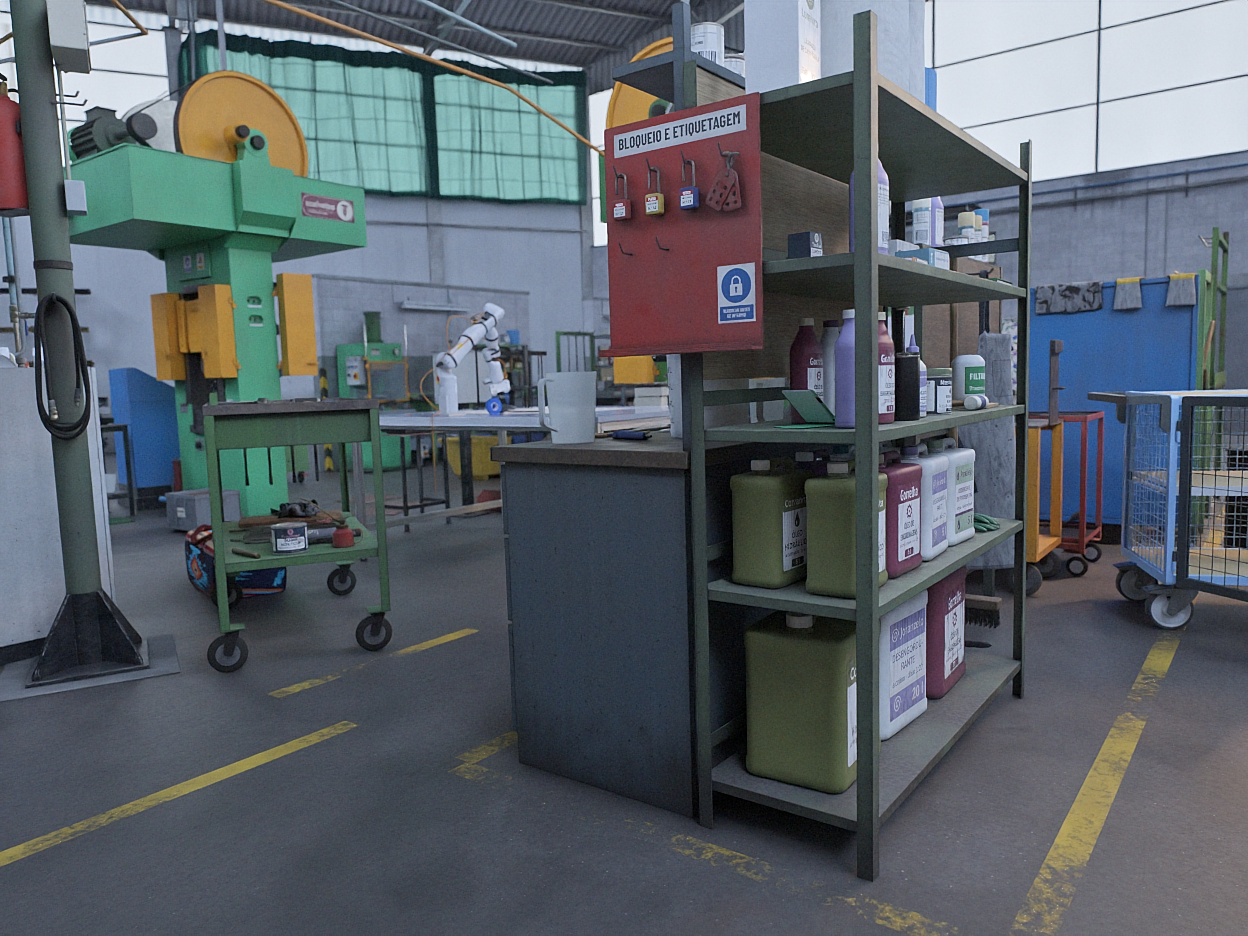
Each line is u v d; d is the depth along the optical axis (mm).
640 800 2218
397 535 6289
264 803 2274
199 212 6580
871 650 1788
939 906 1746
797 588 1993
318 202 7391
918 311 3086
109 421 7562
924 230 3211
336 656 3500
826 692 1948
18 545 3529
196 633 3899
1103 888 1788
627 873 1899
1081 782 2245
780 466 2197
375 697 3024
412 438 11812
